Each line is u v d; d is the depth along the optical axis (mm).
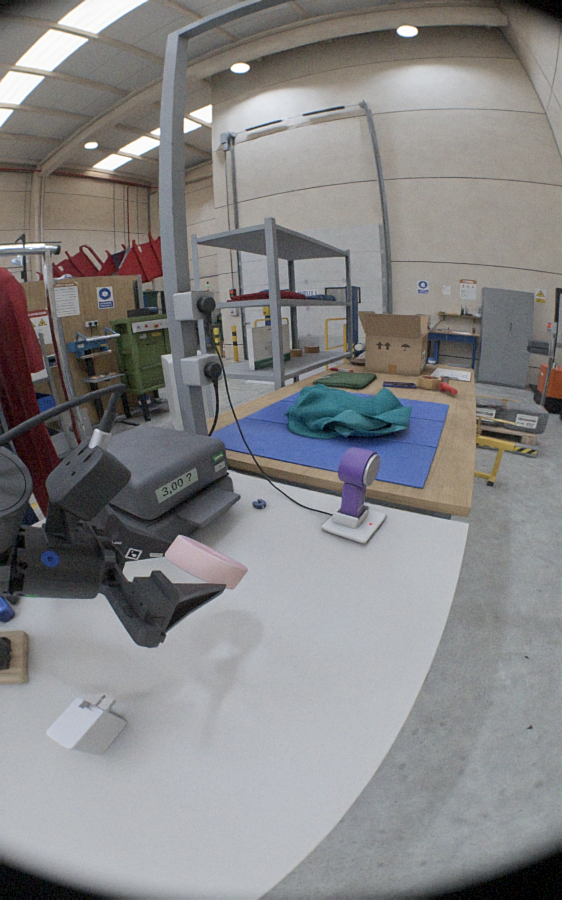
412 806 323
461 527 510
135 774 145
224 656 312
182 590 199
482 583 1244
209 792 134
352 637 330
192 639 336
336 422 920
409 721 667
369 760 165
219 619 369
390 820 284
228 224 6247
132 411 4128
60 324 2910
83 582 175
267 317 5769
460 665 853
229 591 418
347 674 278
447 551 459
